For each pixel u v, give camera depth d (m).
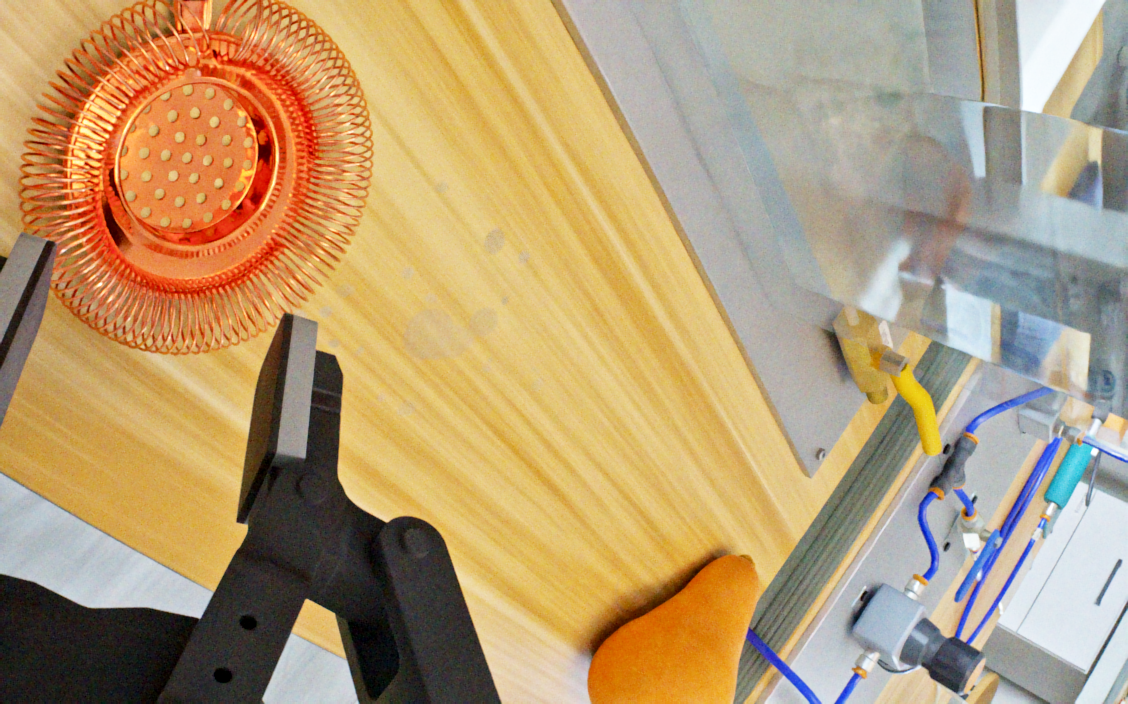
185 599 1.188
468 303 0.298
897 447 0.583
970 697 2.295
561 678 0.419
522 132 0.288
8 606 0.110
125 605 1.124
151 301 0.224
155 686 0.114
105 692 0.110
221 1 0.209
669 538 0.439
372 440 0.291
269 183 0.225
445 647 0.140
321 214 0.247
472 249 0.291
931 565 0.606
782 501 0.510
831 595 0.560
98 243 0.201
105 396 0.223
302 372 0.168
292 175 0.230
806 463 0.500
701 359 0.403
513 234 0.301
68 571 1.052
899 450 0.581
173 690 0.109
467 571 0.345
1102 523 2.291
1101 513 2.307
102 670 0.111
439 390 0.303
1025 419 0.696
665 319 0.374
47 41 0.184
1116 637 2.097
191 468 0.248
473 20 0.261
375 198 0.260
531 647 0.393
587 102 0.303
